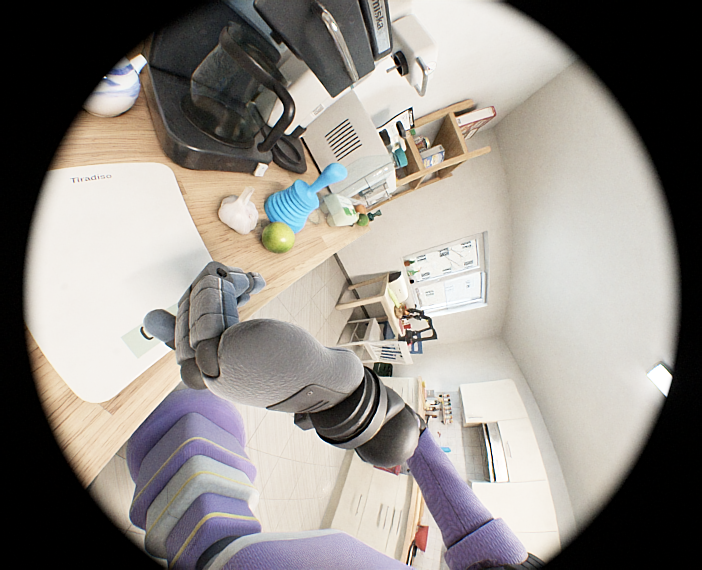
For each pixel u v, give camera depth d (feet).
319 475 2.693
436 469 0.450
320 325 4.863
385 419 0.269
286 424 2.694
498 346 5.556
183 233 0.314
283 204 0.695
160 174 0.215
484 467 2.201
